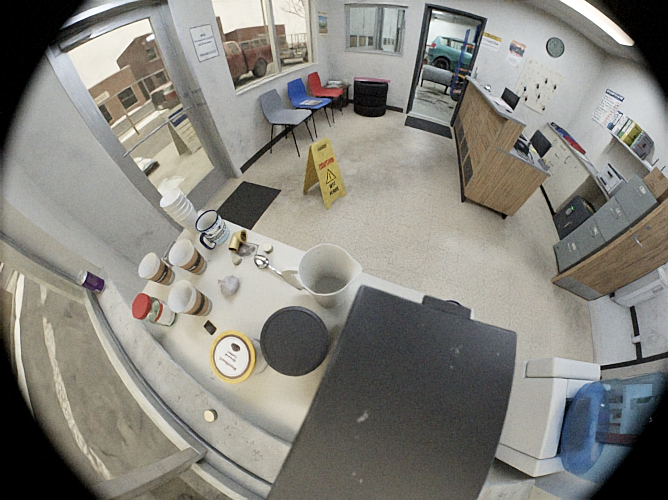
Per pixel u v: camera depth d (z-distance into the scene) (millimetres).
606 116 866
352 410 126
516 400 330
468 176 1789
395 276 1453
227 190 2001
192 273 530
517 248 1581
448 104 3907
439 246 1596
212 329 437
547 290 1311
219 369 303
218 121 1504
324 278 528
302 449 105
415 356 149
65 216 427
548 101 1660
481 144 1542
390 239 1633
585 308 1139
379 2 1622
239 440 263
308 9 1678
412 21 1747
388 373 142
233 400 347
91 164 575
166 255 507
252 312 476
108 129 650
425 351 151
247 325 456
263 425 321
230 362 314
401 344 155
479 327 158
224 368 305
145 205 1106
